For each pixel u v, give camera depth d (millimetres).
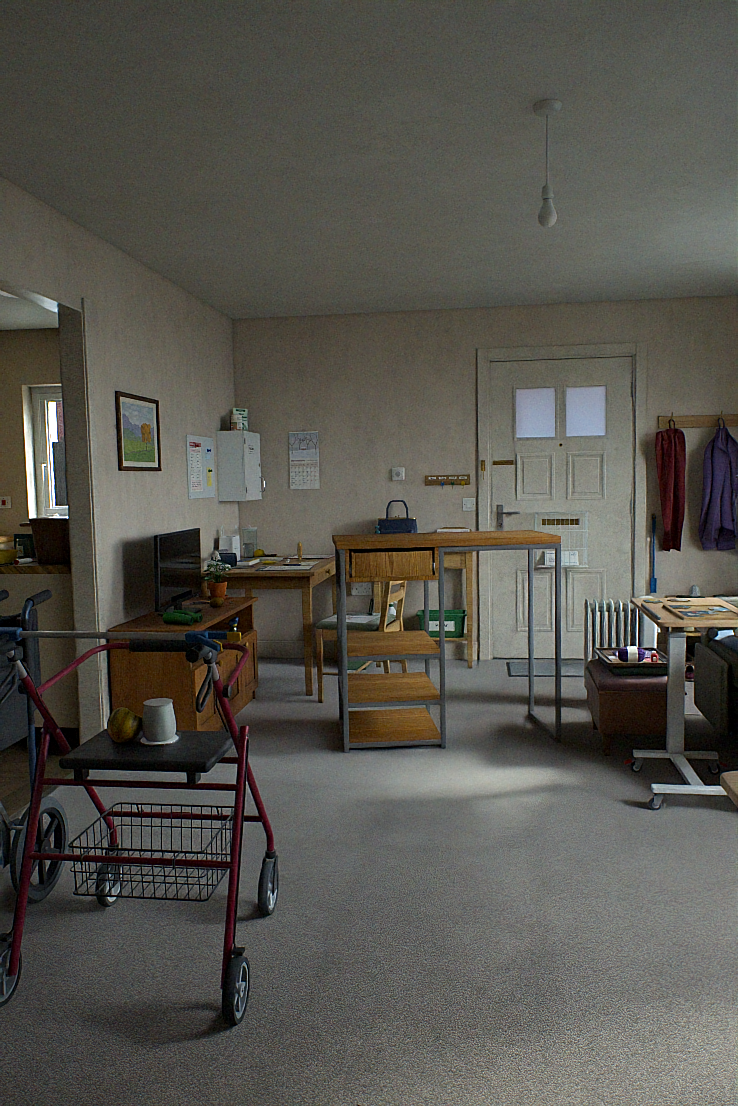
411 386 5910
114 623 4106
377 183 3333
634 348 5667
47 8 2066
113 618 4096
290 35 2213
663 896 2590
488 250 4350
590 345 5704
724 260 4653
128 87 2485
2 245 3177
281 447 6077
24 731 2634
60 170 3128
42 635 2013
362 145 2951
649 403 5701
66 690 4012
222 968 2041
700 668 4107
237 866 2108
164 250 4228
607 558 5833
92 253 3904
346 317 5929
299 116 2706
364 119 2739
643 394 5686
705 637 4277
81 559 3897
